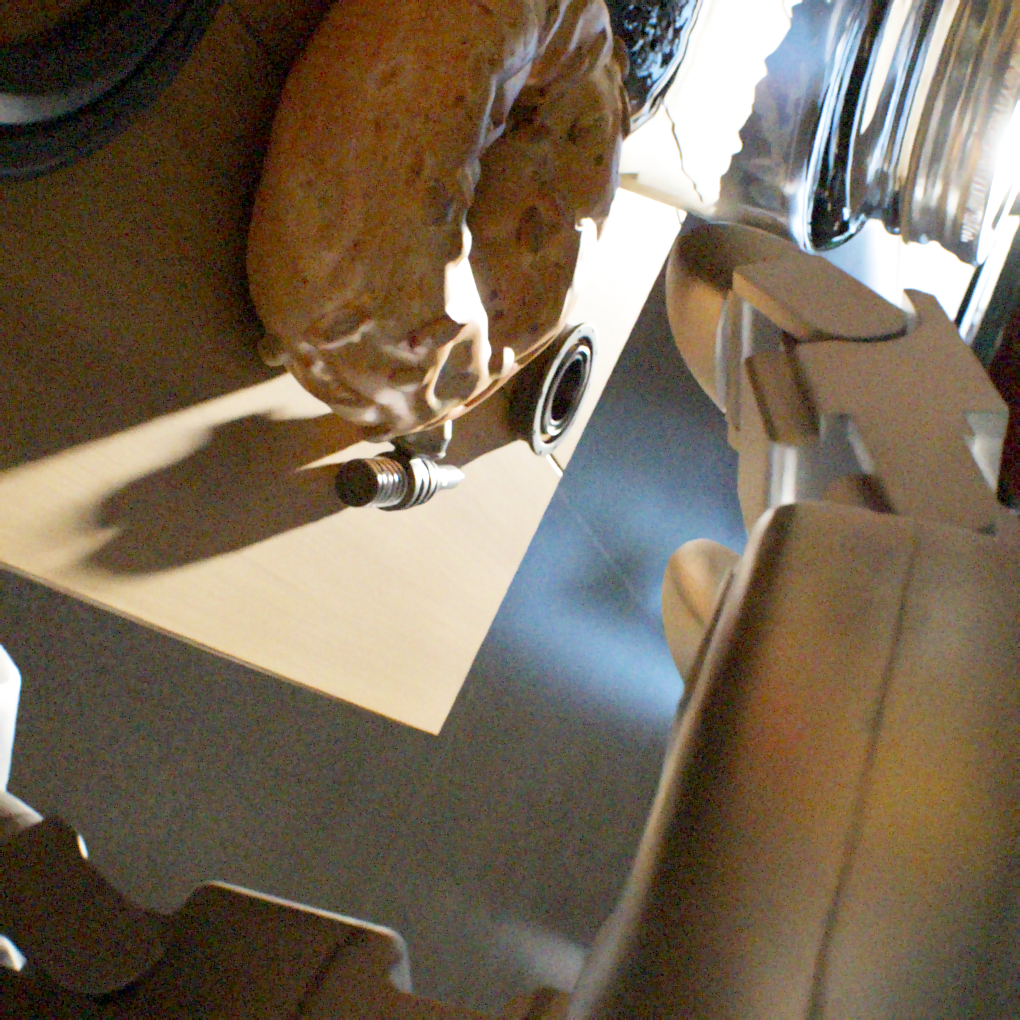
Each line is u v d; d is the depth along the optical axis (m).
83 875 0.133
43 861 0.135
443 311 0.204
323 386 0.215
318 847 2.800
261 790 2.440
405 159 0.186
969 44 0.243
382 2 0.185
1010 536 0.134
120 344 0.188
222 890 0.135
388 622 0.316
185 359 0.204
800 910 0.096
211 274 0.201
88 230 0.172
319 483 0.259
